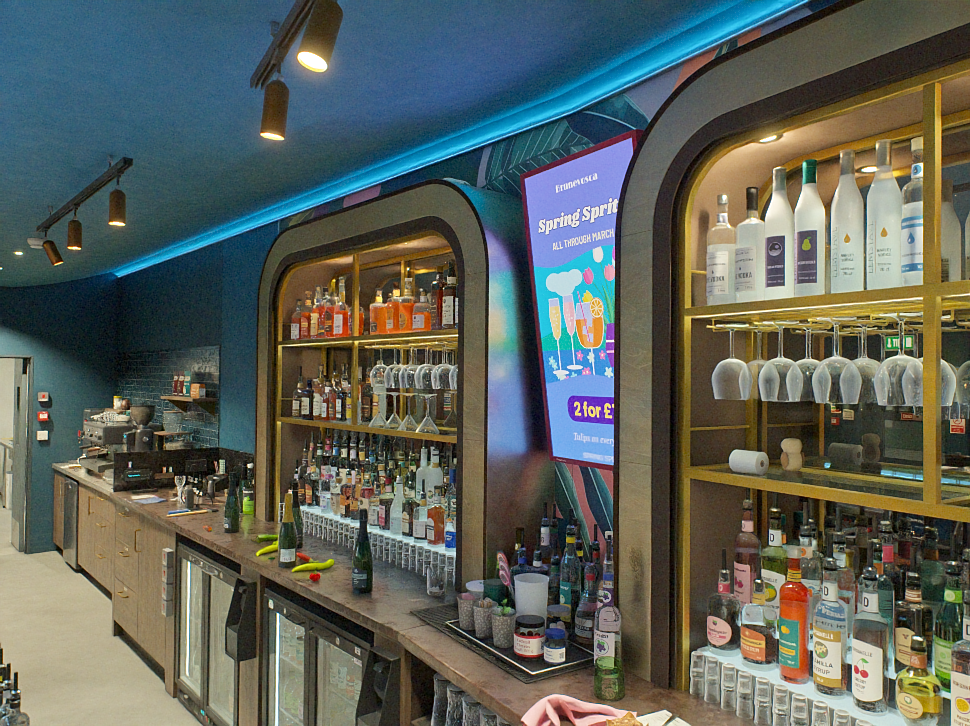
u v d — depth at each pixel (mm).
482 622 2319
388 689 2415
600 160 2428
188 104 2341
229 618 3393
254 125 2533
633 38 2221
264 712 3249
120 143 2744
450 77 2193
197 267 6182
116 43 1913
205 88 2209
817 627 1716
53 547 7613
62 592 6179
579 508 2859
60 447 7660
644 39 2276
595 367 2578
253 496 4405
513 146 3196
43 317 7566
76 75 2121
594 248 2506
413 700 2457
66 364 7702
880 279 1600
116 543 5136
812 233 1748
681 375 1998
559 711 1820
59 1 1699
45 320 7577
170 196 3557
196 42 1903
